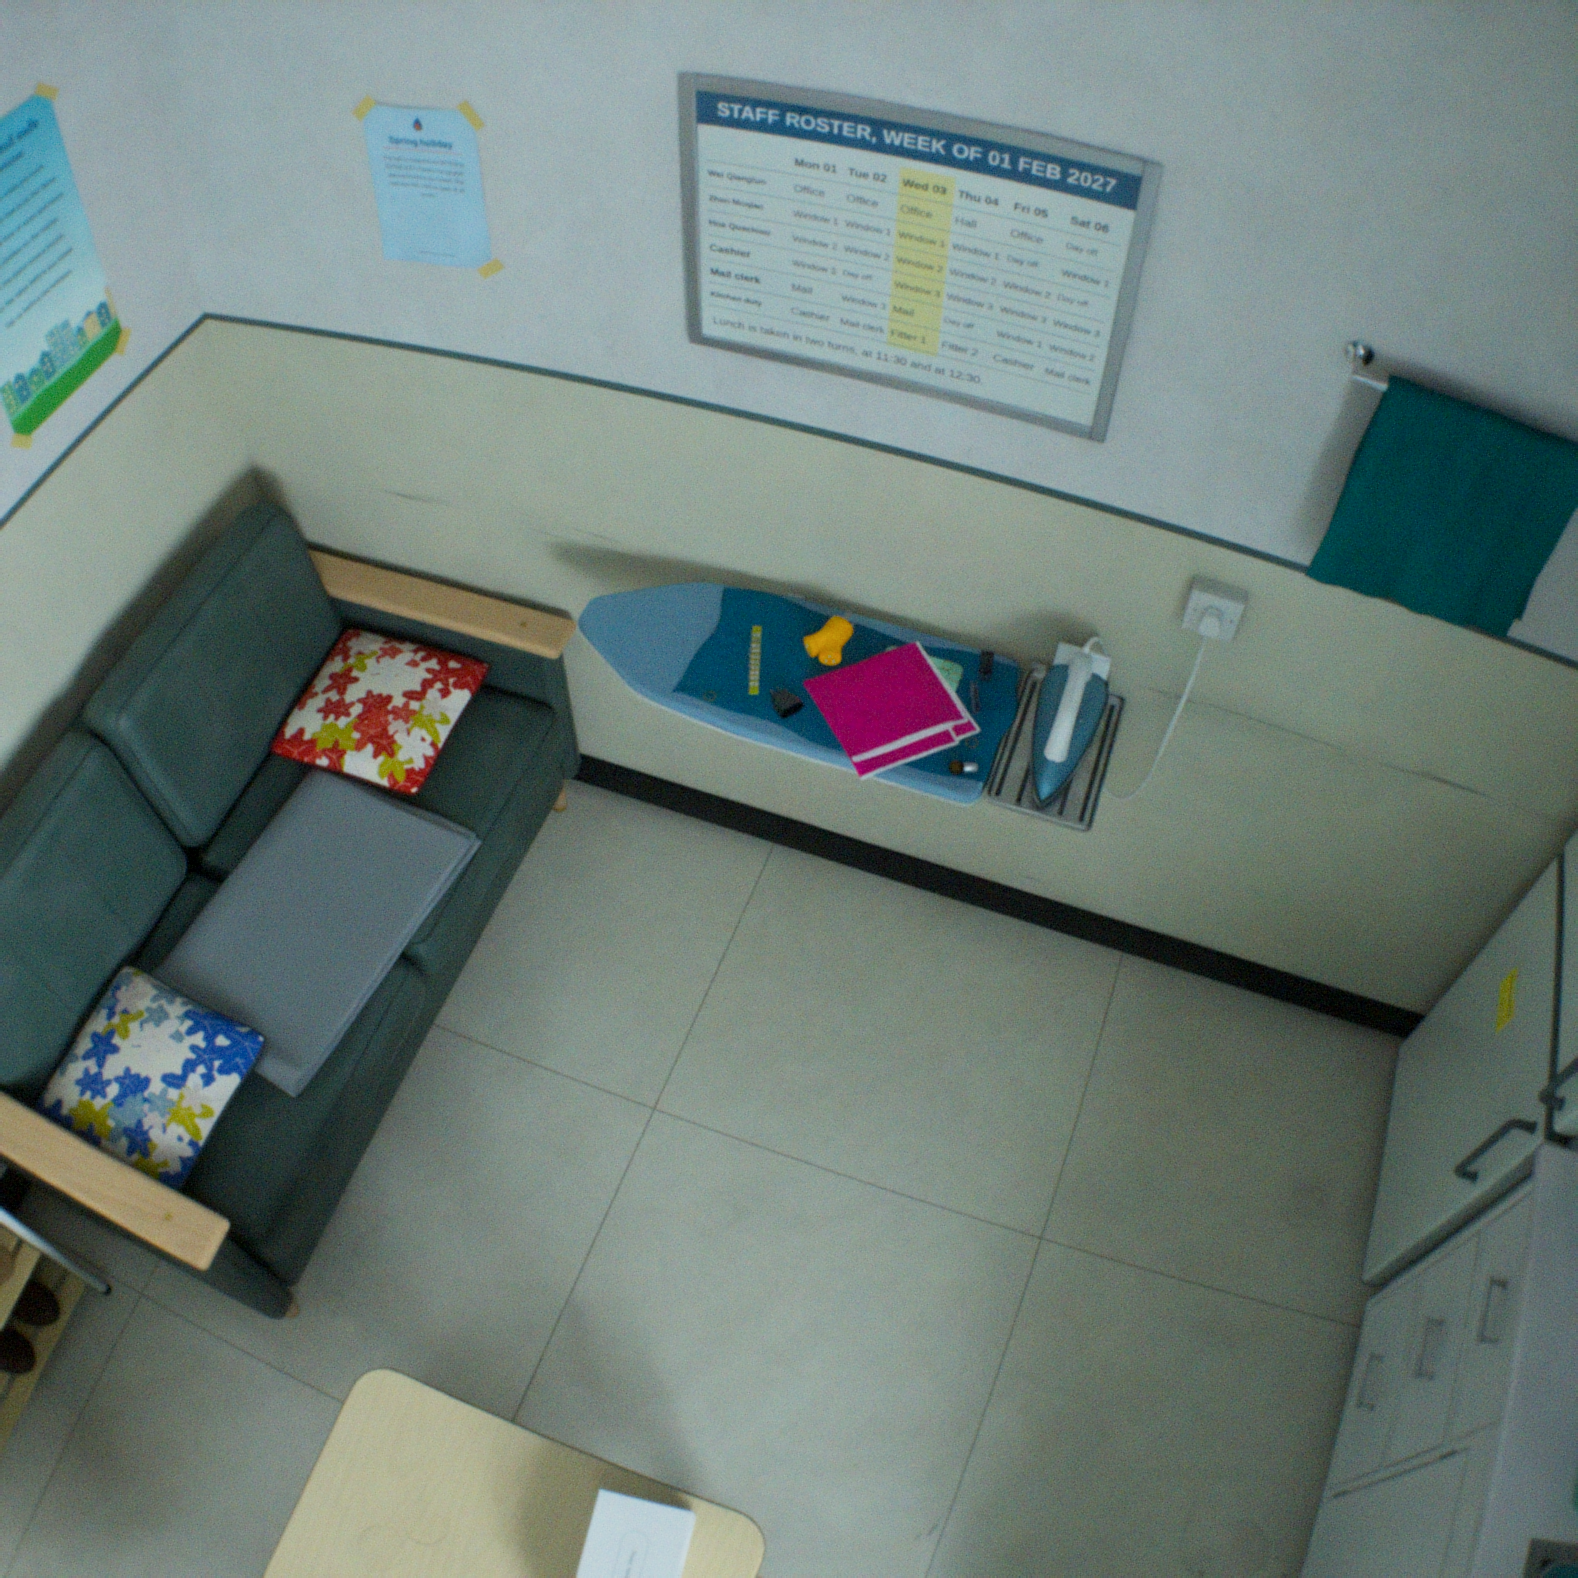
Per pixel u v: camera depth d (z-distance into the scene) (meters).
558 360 2.112
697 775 2.922
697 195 1.753
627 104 1.677
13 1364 2.114
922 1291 2.423
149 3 1.715
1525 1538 1.352
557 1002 2.767
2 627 2.034
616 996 2.778
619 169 1.772
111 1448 2.156
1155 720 2.284
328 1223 2.466
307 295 2.166
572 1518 1.515
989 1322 2.386
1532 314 1.426
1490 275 1.413
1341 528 1.721
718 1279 2.433
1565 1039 1.780
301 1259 2.243
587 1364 2.328
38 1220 2.418
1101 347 1.733
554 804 2.883
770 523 2.249
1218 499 1.871
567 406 2.190
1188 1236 2.480
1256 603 1.995
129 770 2.231
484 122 1.768
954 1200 2.530
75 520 2.136
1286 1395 2.282
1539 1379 1.480
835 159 1.640
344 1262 2.421
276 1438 2.204
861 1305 2.407
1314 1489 2.167
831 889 2.937
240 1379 2.266
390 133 1.827
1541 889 2.072
